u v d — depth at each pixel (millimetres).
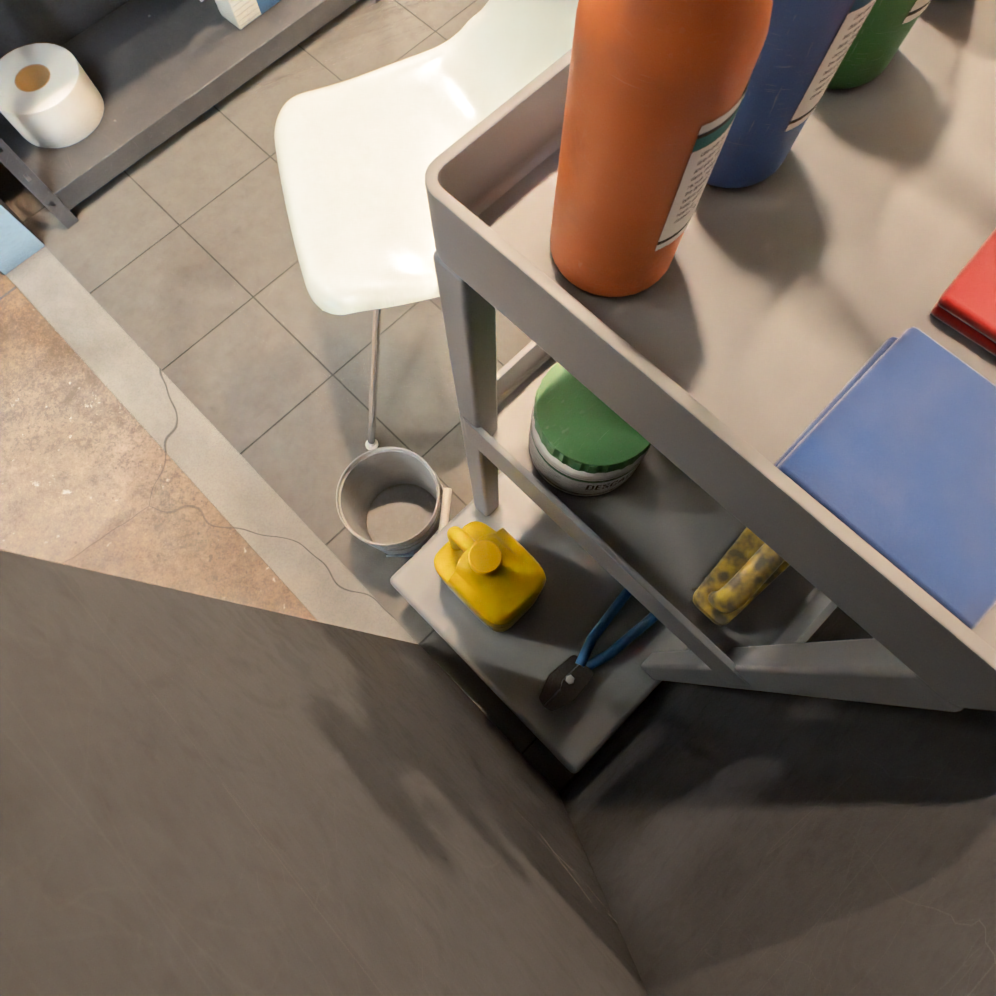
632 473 679
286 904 166
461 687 1143
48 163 1385
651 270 360
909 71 424
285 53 1558
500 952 265
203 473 1268
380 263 854
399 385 1308
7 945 97
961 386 344
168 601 273
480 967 236
